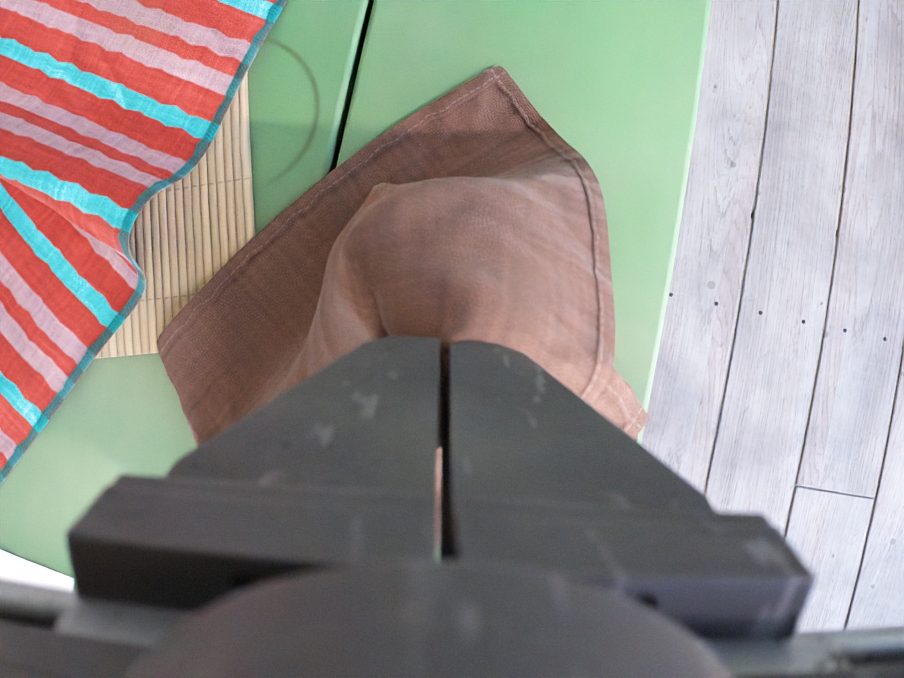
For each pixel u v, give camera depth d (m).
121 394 0.255
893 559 0.955
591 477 0.088
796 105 0.982
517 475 0.087
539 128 0.246
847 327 0.969
